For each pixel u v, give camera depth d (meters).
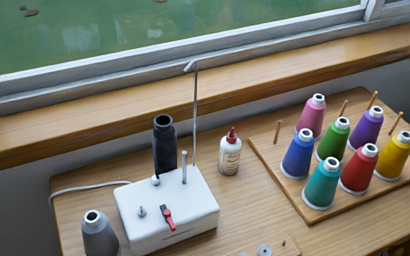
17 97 0.741
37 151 0.741
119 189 0.684
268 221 0.730
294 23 0.949
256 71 0.881
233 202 0.759
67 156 0.803
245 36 0.908
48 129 0.710
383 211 0.760
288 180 0.787
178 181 0.704
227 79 0.852
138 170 0.809
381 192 0.780
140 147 0.882
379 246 0.702
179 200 0.673
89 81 0.789
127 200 0.668
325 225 0.730
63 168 0.821
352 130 0.909
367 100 1.024
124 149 0.863
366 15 1.028
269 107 0.994
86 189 0.767
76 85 0.777
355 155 0.730
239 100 0.897
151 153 0.847
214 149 0.864
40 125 0.717
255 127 0.925
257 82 0.849
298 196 0.758
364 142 0.830
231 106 0.899
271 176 0.813
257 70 0.884
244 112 0.962
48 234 0.952
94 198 0.751
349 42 0.998
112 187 0.773
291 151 0.758
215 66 0.891
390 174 0.786
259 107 0.975
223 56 0.881
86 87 0.776
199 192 0.687
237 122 0.935
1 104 0.719
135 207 0.658
